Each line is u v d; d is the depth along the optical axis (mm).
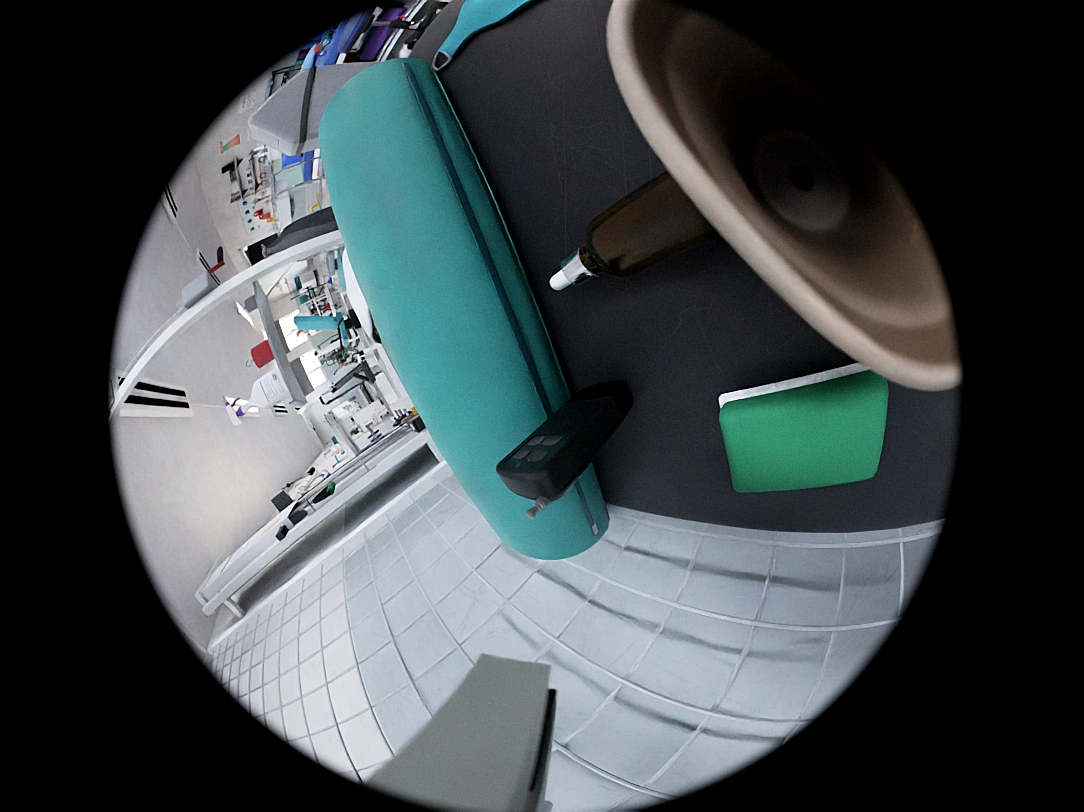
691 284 111
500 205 156
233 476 1251
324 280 4311
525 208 147
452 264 141
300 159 754
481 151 132
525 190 137
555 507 221
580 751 70
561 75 63
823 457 70
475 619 311
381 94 69
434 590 396
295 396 521
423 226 128
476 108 104
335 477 931
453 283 145
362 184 110
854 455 54
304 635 261
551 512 222
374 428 3860
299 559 644
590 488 238
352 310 2627
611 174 100
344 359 4685
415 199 119
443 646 264
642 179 92
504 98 91
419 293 146
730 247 85
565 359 203
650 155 80
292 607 362
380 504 891
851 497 69
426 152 108
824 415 66
